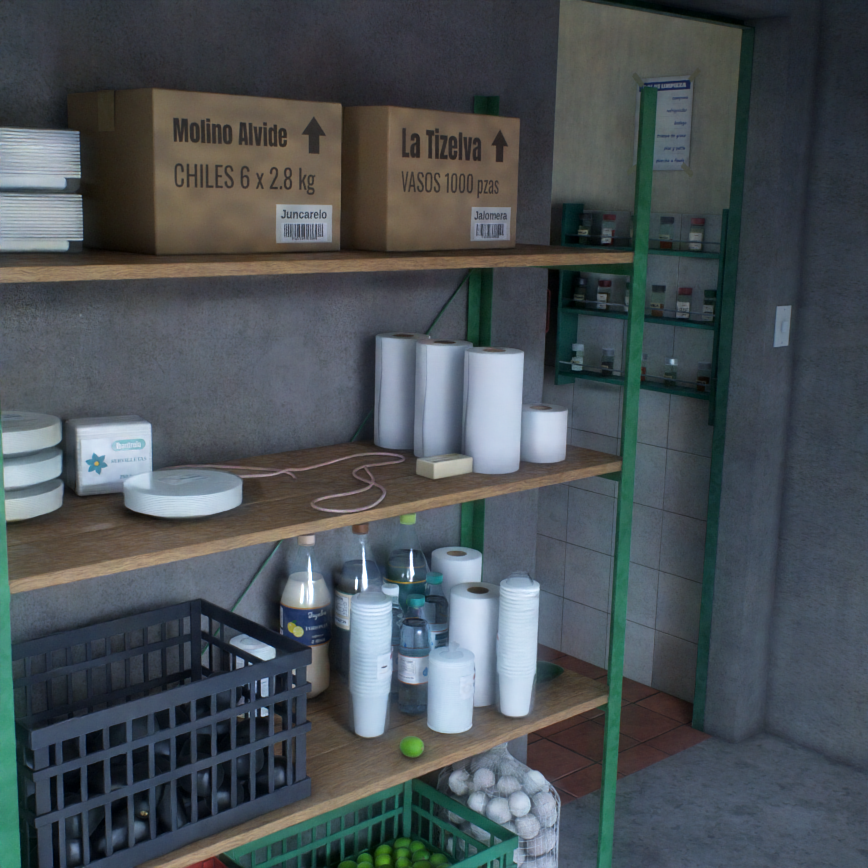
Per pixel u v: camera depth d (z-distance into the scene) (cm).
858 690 352.9
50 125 198.7
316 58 230.5
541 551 441.1
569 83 407.3
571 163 410.6
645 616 408.4
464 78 255.6
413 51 245.5
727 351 354.9
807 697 365.8
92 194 192.6
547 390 430.0
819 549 357.2
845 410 346.0
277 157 194.0
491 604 236.9
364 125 206.9
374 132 205.6
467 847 251.5
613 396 408.0
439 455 225.4
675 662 401.2
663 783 343.8
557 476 227.2
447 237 218.5
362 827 255.3
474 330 268.4
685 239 379.5
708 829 319.5
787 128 335.6
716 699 372.3
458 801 258.3
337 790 205.9
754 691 372.5
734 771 352.0
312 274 238.0
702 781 345.5
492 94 261.5
